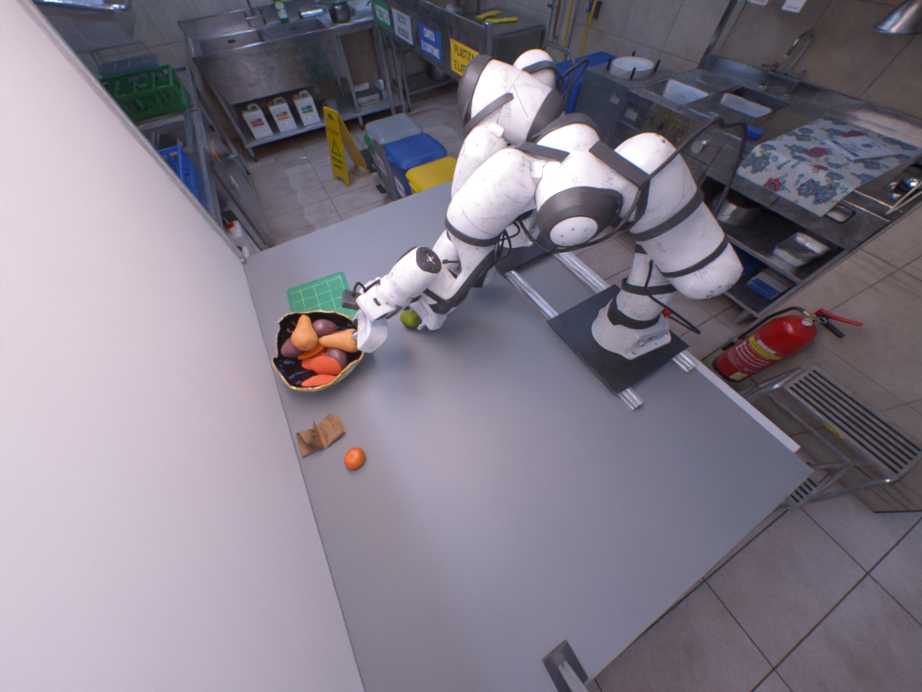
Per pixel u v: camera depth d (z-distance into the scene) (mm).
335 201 2892
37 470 269
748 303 1841
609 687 1147
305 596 540
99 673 242
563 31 2768
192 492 418
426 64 3786
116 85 2067
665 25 2106
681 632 1217
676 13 2028
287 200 2939
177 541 362
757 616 1231
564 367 898
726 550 651
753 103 1693
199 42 2858
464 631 603
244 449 587
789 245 1687
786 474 722
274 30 3052
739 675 1147
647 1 2136
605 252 2363
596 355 873
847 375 1270
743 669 1155
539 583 637
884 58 1438
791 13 1618
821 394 1175
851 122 1543
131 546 311
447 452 786
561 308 1013
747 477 723
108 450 337
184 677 297
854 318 1179
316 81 3101
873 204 1231
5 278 324
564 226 441
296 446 812
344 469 776
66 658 229
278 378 924
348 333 843
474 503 721
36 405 293
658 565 643
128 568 299
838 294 1190
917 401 1126
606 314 850
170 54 2936
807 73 1657
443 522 704
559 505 711
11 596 219
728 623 1224
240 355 776
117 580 285
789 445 758
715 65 1955
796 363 1413
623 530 679
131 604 286
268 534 528
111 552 292
